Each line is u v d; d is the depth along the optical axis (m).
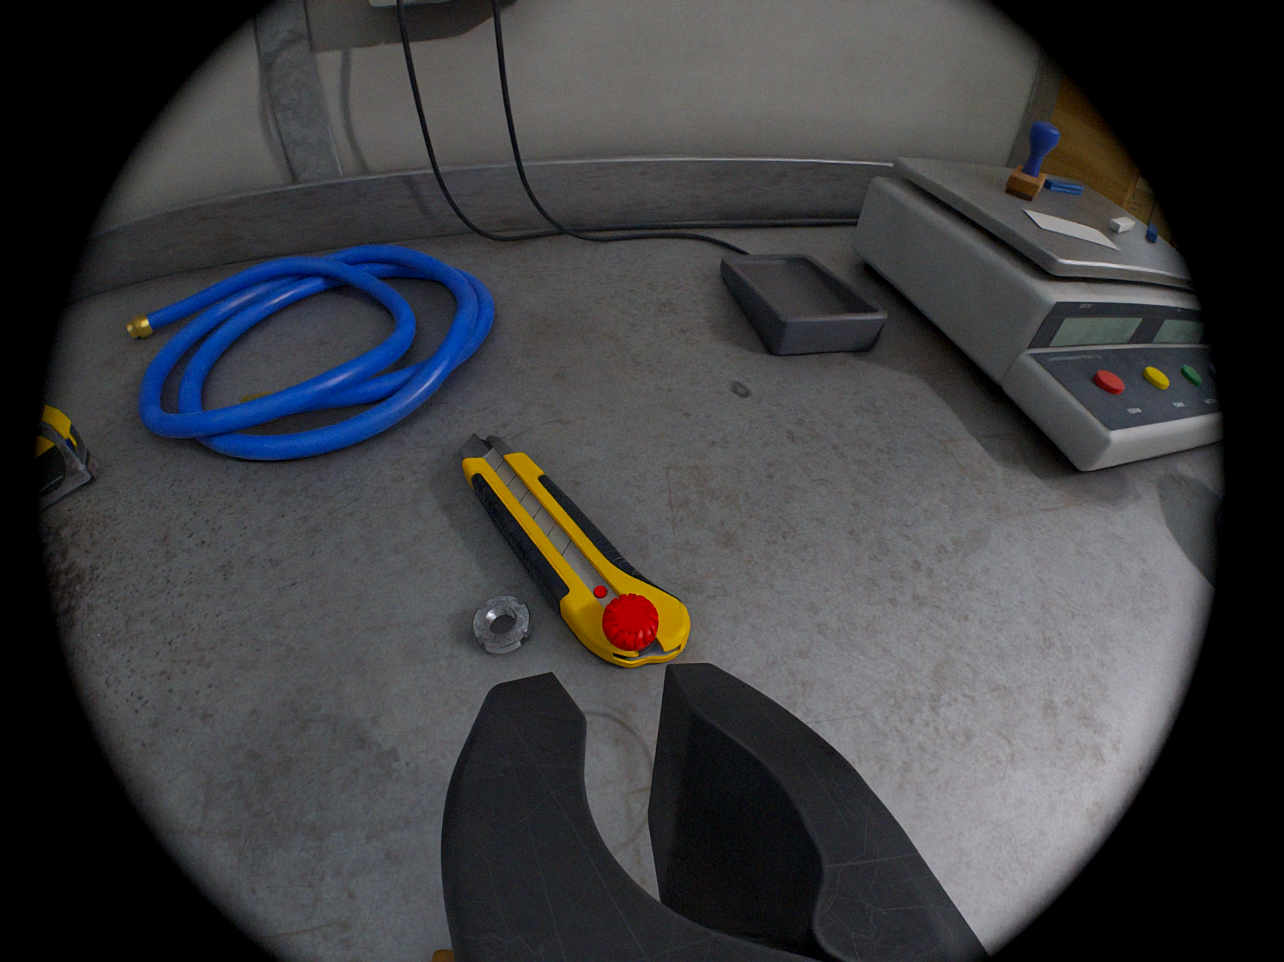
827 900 0.067
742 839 0.101
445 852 0.072
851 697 0.227
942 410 0.369
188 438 0.323
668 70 0.490
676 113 0.523
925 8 0.470
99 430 0.327
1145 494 0.320
